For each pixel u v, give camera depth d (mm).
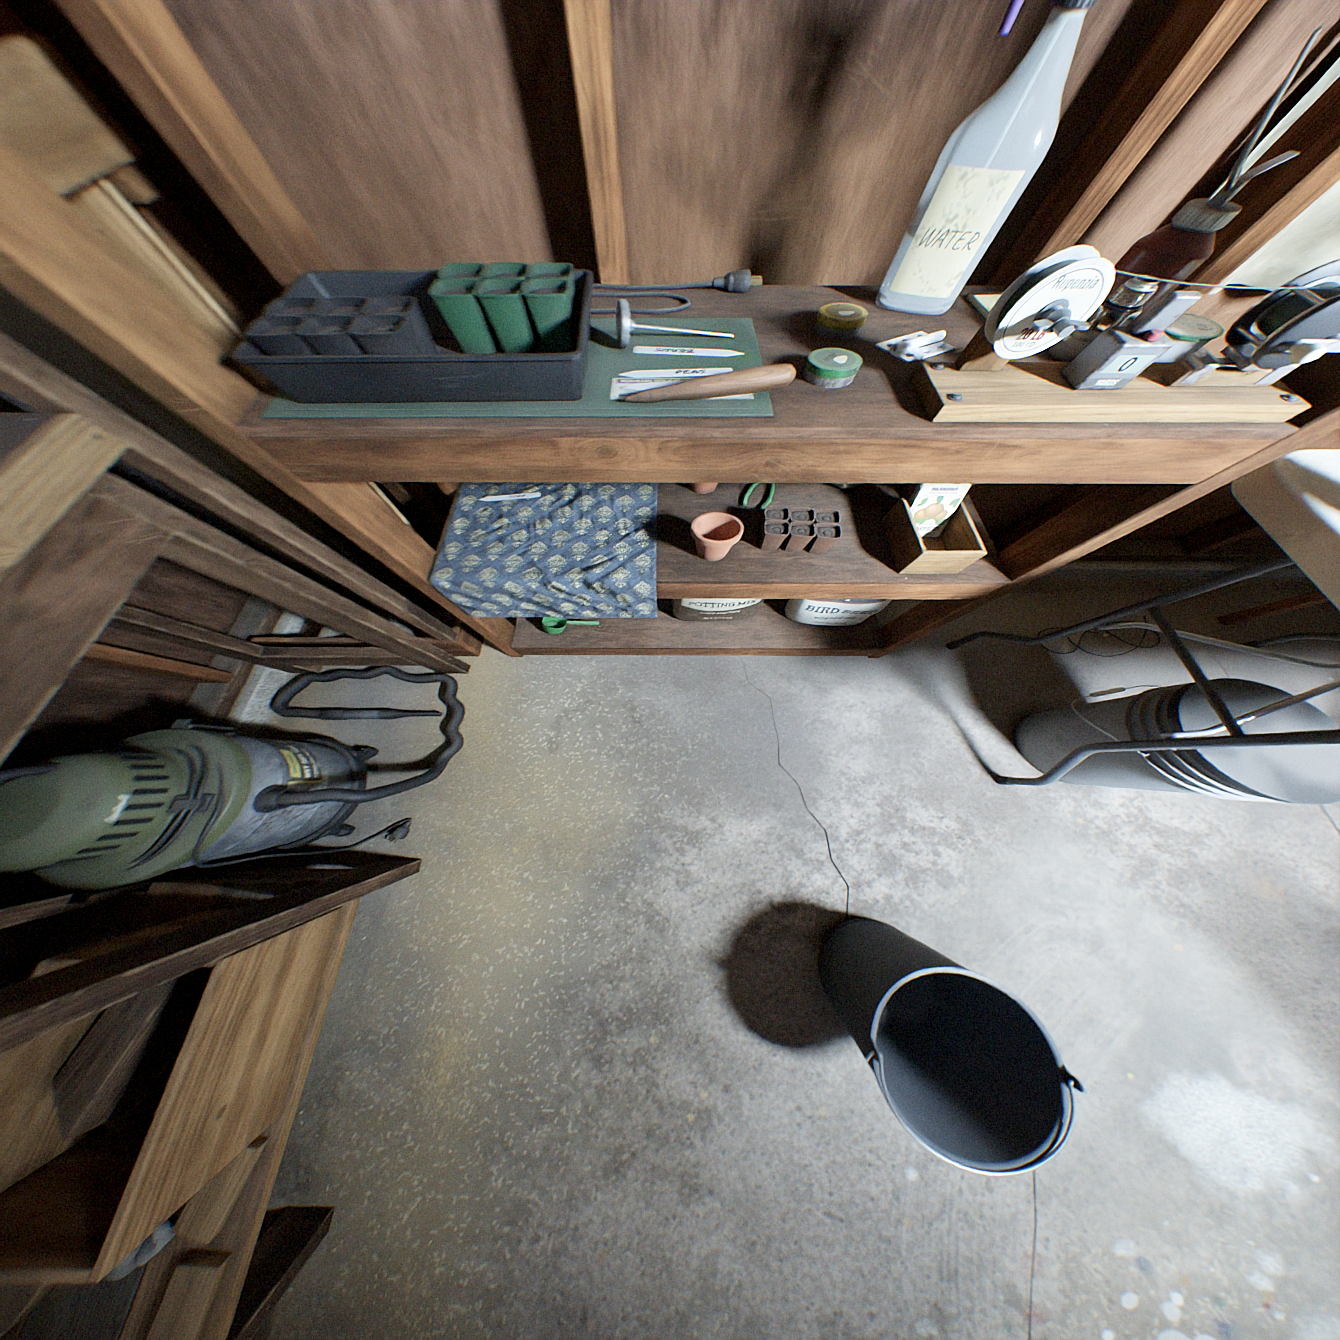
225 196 378
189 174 475
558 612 788
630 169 470
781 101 421
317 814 823
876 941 733
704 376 367
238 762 669
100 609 384
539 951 826
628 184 482
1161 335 318
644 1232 654
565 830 932
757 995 794
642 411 374
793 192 488
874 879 886
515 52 393
